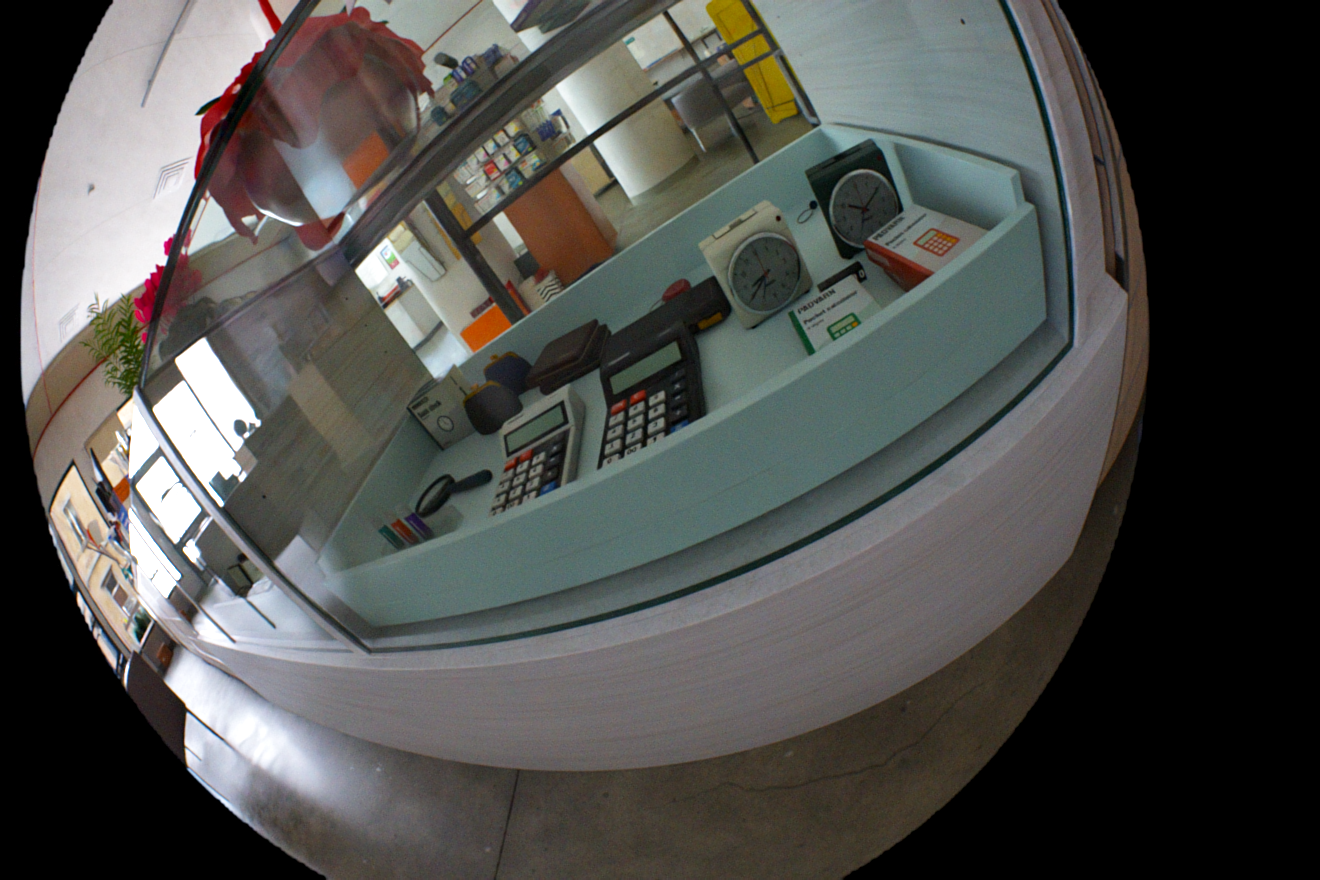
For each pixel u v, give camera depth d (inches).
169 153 126.60
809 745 16.58
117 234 119.89
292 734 39.12
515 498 18.12
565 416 20.75
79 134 50.40
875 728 14.54
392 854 17.69
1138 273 4.45
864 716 15.78
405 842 19.50
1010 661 10.07
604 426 18.55
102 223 100.99
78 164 59.71
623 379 19.65
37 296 54.19
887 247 12.96
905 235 12.64
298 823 20.27
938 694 13.08
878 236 13.82
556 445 19.38
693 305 21.41
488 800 23.31
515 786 24.00
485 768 26.71
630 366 19.72
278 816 20.55
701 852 13.23
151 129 101.36
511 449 21.67
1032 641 9.38
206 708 54.98
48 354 80.66
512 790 23.69
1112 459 8.26
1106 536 6.88
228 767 30.98
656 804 18.30
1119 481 7.79
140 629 115.39
